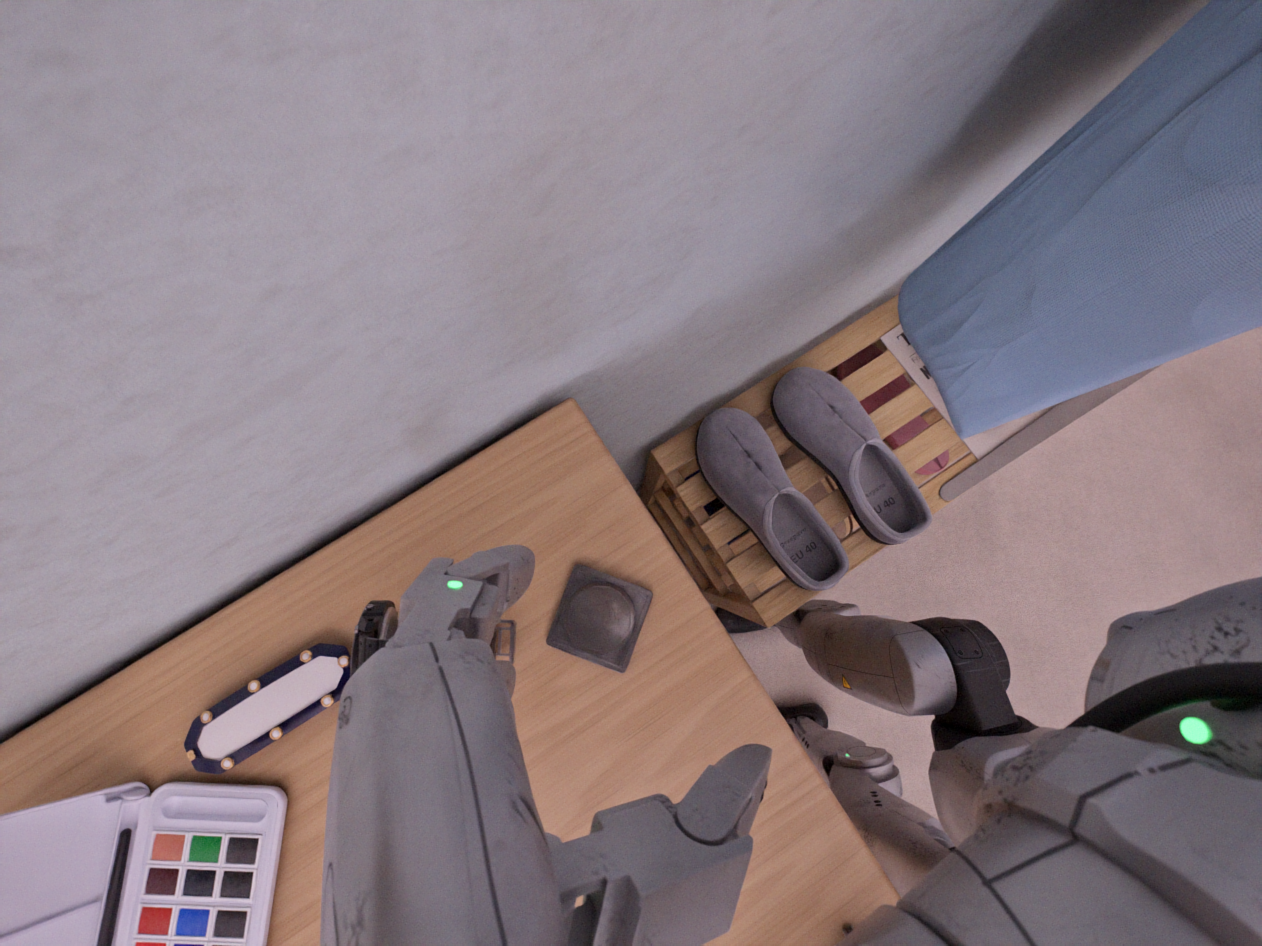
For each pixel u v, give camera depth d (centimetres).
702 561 94.6
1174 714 12.2
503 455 34.2
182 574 28.0
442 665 13.5
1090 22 33.3
